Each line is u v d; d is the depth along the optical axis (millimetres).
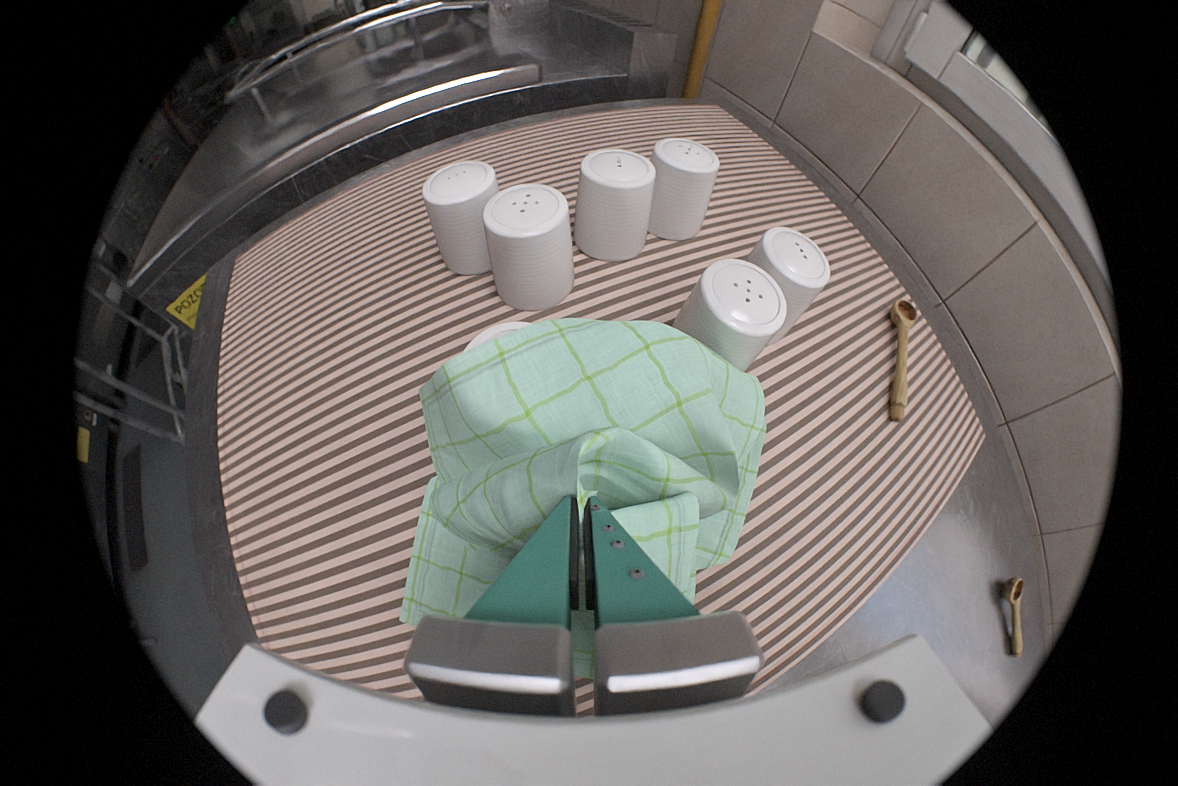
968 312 311
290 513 185
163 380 1009
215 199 244
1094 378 134
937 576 190
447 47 388
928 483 220
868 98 293
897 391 236
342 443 208
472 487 147
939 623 173
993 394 302
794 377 247
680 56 547
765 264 198
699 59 461
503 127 352
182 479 862
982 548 197
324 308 246
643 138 351
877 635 175
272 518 182
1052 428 208
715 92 540
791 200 331
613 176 207
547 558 67
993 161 209
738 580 193
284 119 313
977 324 302
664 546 113
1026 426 252
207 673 556
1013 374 262
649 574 62
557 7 424
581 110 375
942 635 168
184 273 272
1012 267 221
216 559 160
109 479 724
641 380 153
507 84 356
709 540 198
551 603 53
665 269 274
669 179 232
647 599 54
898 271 312
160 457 868
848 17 255
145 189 951
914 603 183
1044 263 173
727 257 285
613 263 273
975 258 271
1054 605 168
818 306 275
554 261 214
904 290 300
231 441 197
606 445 125
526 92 377
